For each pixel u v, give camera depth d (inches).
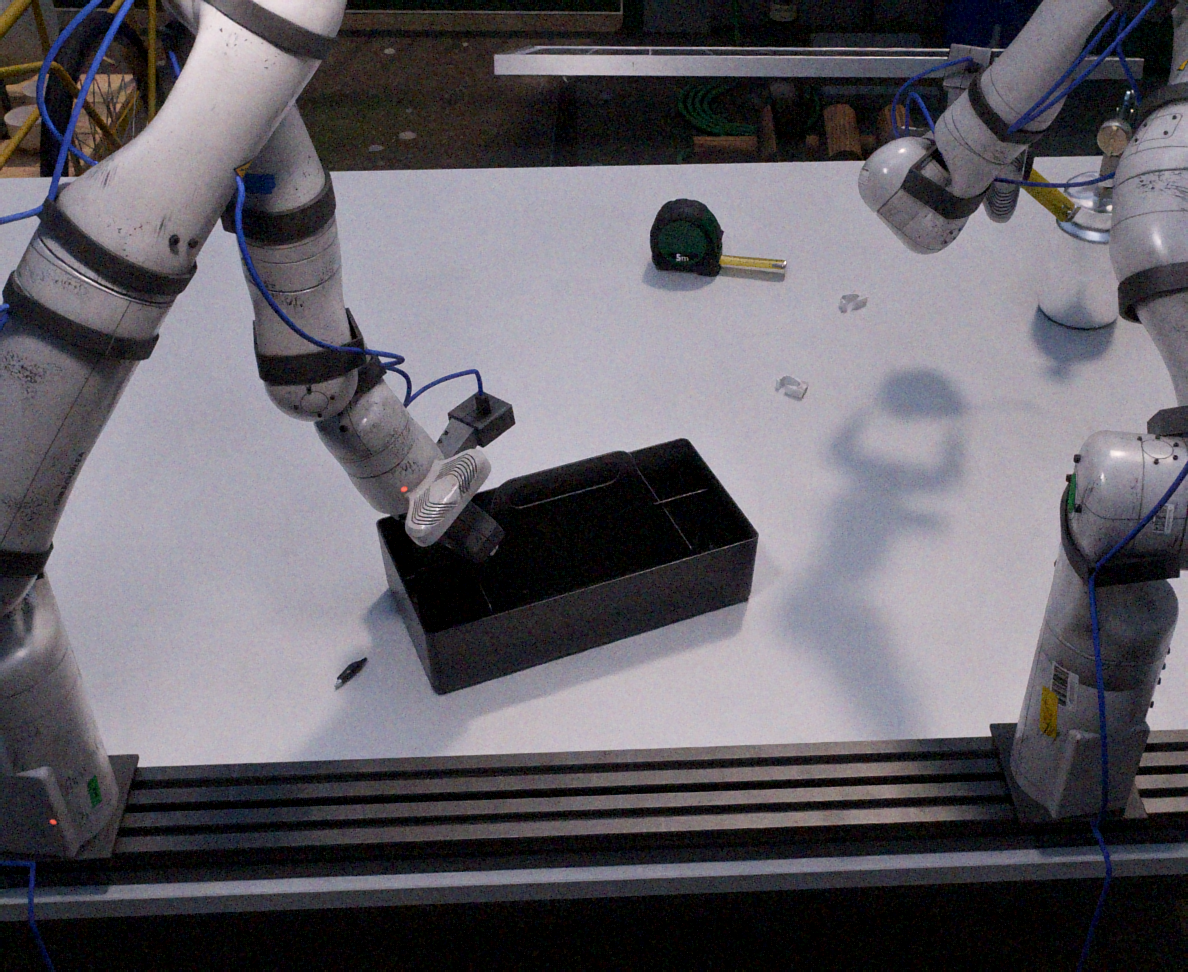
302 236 39.08
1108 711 43.07
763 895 47.88
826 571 57.29
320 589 56.43
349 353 42.38
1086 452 39.79
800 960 76.34
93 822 45.03
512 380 67.14
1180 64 43.31
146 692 52.30
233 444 63.41
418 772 47.63
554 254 75.80
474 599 53.62
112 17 110.04
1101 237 67.54
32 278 35.13
